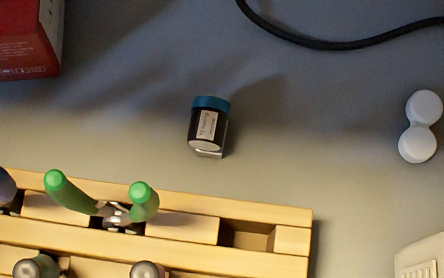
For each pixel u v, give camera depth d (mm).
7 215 378
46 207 380
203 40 483
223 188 448
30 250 389
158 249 376
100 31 481
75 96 464
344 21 494
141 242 377
